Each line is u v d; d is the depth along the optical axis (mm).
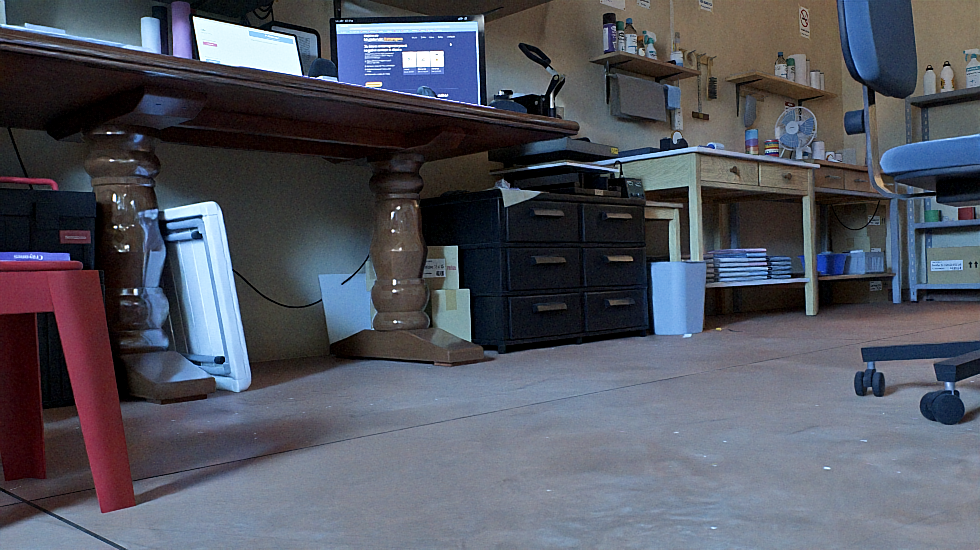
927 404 1419
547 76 4017
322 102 2162
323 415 1707
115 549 879
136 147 2137
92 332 1035
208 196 2824
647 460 1203
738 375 2125
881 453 1203
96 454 1023
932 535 838
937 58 5835
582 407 1697
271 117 2324
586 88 4218
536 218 3014
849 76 6252
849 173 5106
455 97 2918
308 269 3084
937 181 1579
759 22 5448
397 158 2713
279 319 2998
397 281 2723
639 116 4343
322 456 1306
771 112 5537
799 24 5831
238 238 2895
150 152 2176
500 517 943
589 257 3216
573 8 4161
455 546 847
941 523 875
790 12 5746
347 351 2896
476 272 3001
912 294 5675
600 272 3261
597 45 4286
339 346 2928
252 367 2747
